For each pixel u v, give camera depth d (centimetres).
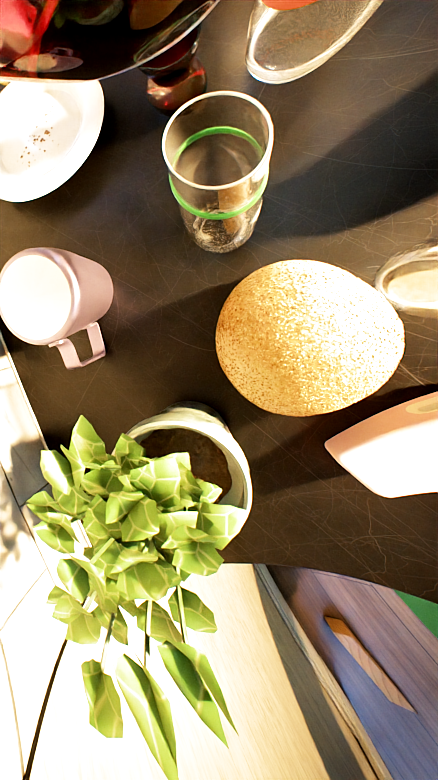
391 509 18.2
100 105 28.9
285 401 17.6
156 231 28.1
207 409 23.5
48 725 20.3
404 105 17.8
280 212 21.8
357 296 15.1
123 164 29.7
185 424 17.7
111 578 13.1
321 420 20.1
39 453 34.2
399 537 18.2
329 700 75.1
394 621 77.0
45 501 15.8
